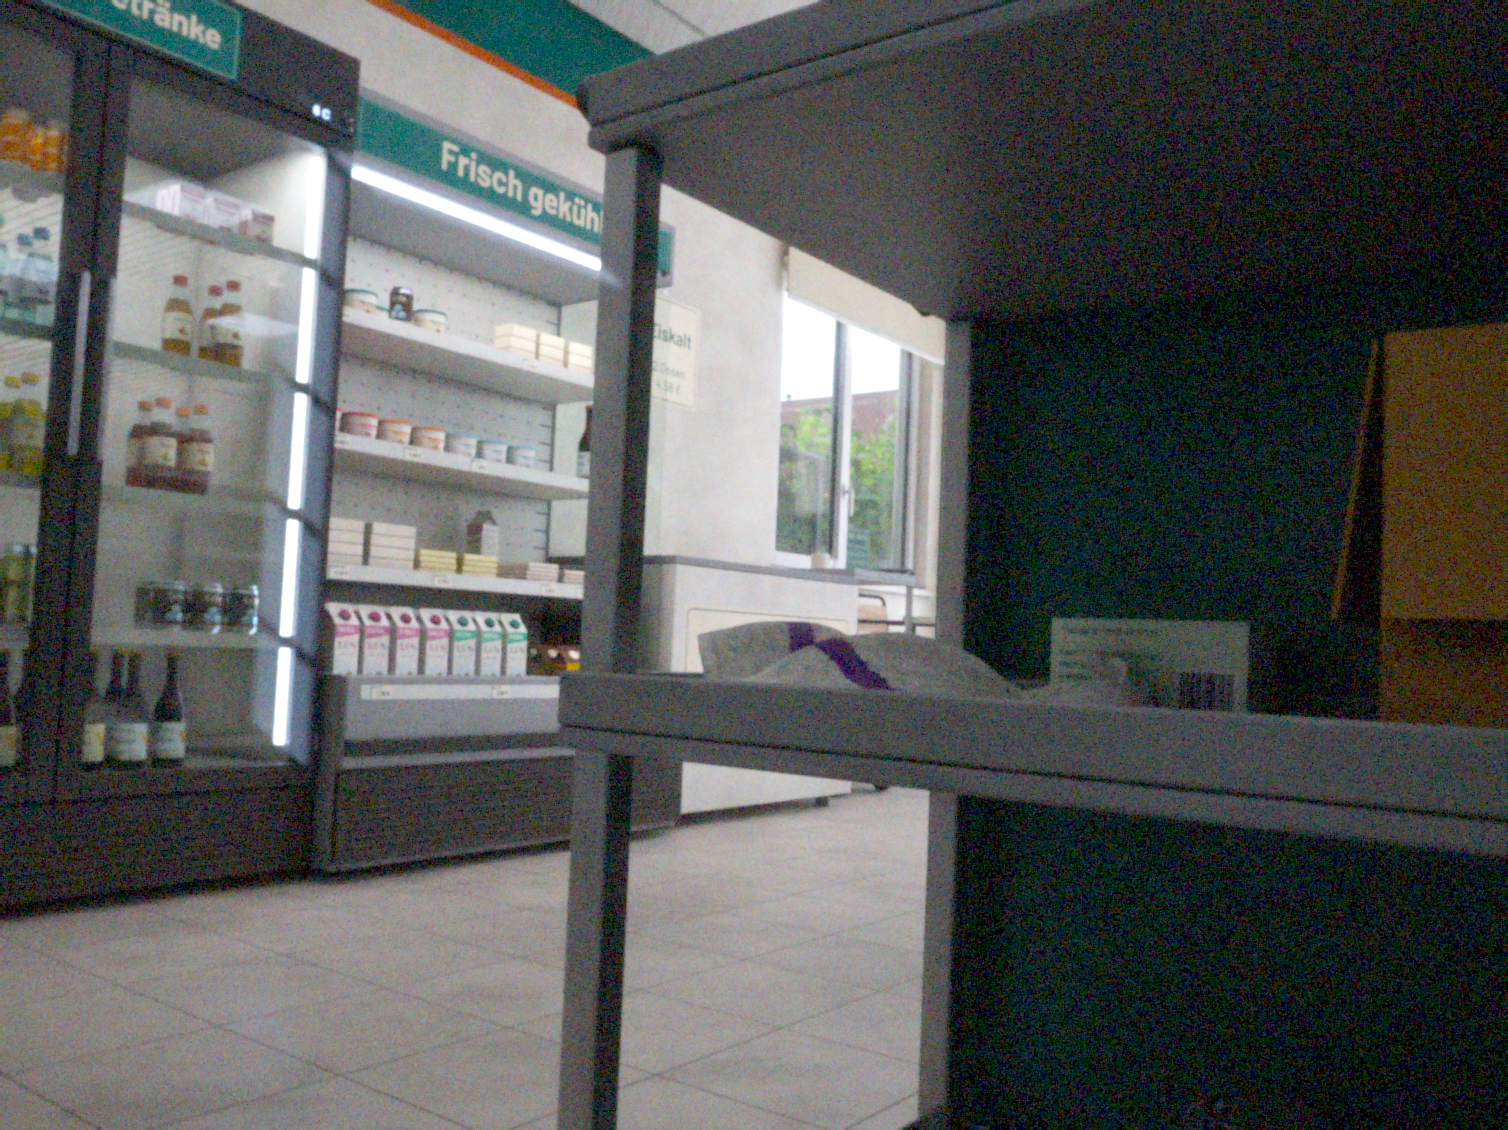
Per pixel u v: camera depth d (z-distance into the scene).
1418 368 0.510
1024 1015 0.980
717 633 0.798
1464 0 0.498
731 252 5.282
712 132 0.662
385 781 3.002
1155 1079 0.915
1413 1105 0.814
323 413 2.951
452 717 3.155
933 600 6.692
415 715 3.063
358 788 2.941
